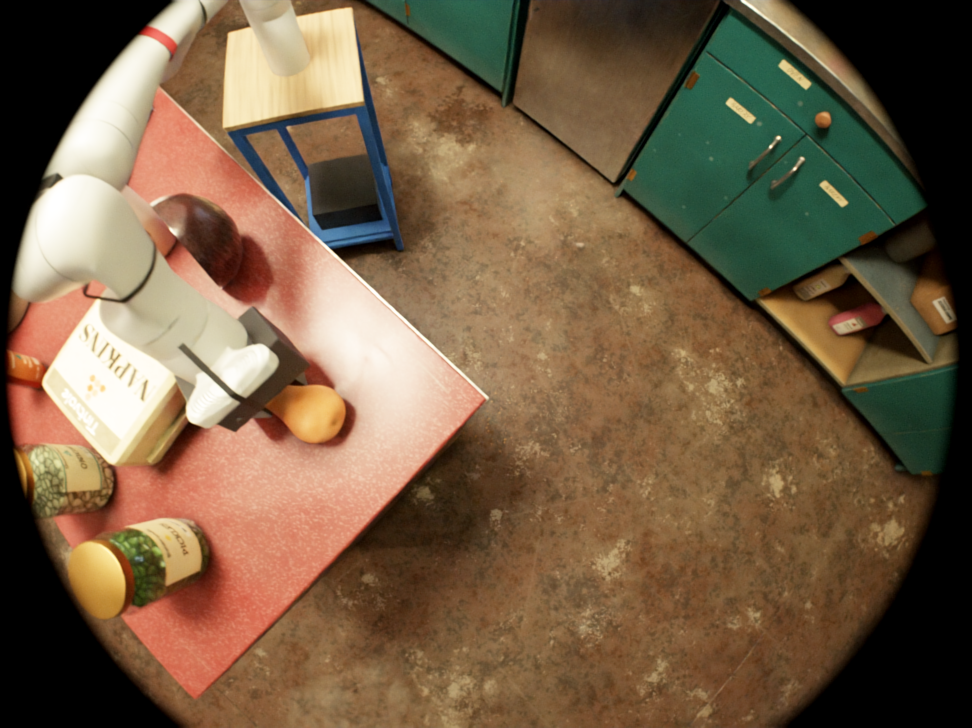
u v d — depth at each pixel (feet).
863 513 4.743
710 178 4.011
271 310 1.748
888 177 2.643
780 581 4.530
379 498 1.627
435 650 4.203
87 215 0.700
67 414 1.349
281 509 1.595
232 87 2.679
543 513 4.549
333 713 3.996
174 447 1.612
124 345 1.406
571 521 4.549
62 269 0.714
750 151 3.462
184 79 5.409
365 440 1.667
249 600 1.518
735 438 4.837
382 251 5.030
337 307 1.767
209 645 1.469
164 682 3.892
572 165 5.424
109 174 0.868
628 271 5.170
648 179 4.638
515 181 5.324
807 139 2.983
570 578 4.429
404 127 5.394
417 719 4.041
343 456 1.650
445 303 4.949
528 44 4.412
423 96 5.513
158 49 1.003
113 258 0.774
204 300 1.121
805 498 4.742
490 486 4.572
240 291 1.756
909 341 4.055
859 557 4.628
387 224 4.573
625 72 3.864
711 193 4.142
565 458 4.679
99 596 1.044
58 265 0.703
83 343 1.397
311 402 1.476
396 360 1.738
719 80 3.167
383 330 1.759
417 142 5.358
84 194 0.696
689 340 5.042
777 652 4.356
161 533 1.323
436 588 4.332
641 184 4.776
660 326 5.054
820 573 4.568
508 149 5.414
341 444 1.659
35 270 0.692
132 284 0.847
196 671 1.441
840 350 4.771
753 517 4.664
